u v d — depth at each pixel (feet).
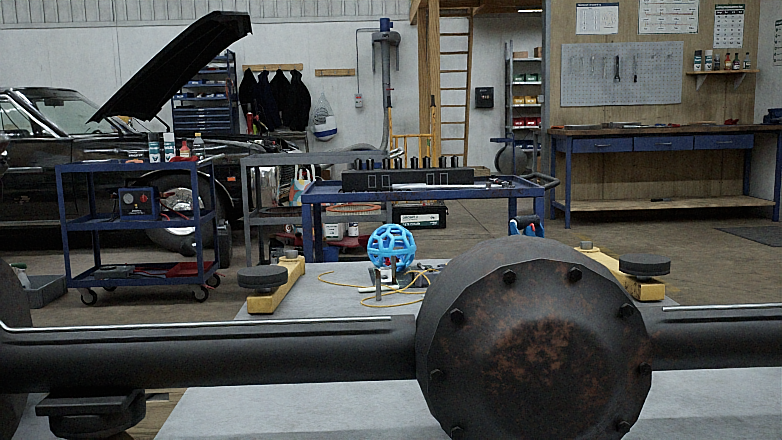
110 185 17.926
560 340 2.313
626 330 2.425
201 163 13.089
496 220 22.806
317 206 9.438
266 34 33.531
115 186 17.937
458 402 2.435
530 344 2.312
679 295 13.201
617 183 22.786
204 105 33.978
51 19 33.190
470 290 2.400
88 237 21.543
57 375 2.599
